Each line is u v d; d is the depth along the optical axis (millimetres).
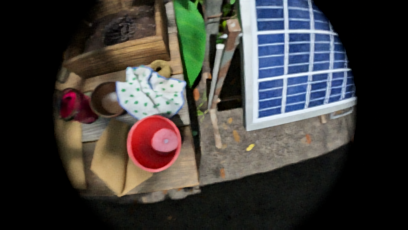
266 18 334
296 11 332
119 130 333
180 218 969
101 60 328
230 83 1229
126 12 407
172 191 1017
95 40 373
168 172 332
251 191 1022
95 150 327
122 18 372
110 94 357
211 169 1060
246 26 335
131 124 358
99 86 321
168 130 348
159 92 360
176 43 418
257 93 411
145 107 329
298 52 377
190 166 336
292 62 387
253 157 1083
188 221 965
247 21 331
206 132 1126
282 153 1091
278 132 1131
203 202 1001
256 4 319
